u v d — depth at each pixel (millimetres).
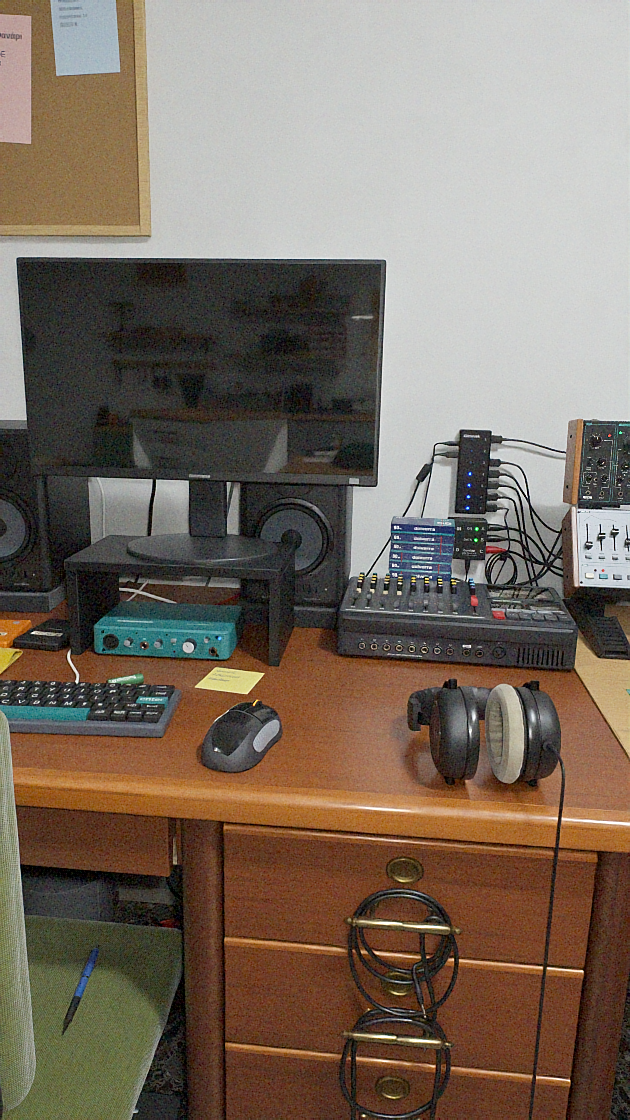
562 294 1398
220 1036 887
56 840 851
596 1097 837
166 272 1092
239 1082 903
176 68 1378
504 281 1404
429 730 843
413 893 809
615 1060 832
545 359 1427
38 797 808
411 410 1474
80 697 950
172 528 1579
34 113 1410
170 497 1564
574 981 825
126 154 1410
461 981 839
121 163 1415
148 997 941
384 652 1152
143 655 1148
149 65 1382
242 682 1065
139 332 1115
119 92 1387
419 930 789
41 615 1338
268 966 861
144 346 1119
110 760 846
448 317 1428
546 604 1200
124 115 1395
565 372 1429
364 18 1329
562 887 800
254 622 1307
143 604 1252
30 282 1115
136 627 1140
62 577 1401
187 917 843
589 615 1271
